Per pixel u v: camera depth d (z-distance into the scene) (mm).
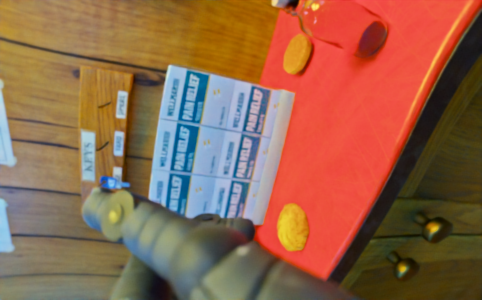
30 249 479
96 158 413
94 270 552
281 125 306
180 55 391
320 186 227
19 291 523
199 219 87
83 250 516
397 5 158
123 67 375
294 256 248
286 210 259
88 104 370
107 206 57
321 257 206
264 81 419
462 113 185
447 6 126
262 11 389
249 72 434
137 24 351
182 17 364
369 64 181
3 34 311
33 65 336
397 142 149
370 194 166
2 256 470
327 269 196
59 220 466
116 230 52
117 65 371
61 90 362
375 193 163
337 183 204
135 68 381
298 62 274
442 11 128
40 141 388
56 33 326
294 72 288
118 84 370
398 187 165
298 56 275
